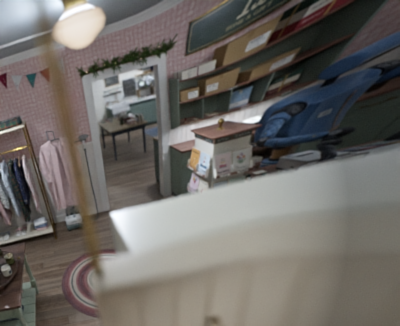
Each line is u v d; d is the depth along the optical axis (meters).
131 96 8.197
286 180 0.847
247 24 3.092
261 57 3.257
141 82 7.753
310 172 0.856
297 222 0.580
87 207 0.504
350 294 0.586
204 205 0.850
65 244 3.838
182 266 0.557
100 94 8.190
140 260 0.609
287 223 0.582
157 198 4.245
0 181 3.714
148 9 2.909
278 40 2.999
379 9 3.024
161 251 0.616
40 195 4.203
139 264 0.599
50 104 3.493
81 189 0.482
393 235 0.529
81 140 3.502
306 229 0.559
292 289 0.590
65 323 2.652
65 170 3.589
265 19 3.117
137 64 3.224
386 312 0.604
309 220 0.579
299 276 0.570
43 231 4.060
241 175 2.023
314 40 3.259
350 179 0.791
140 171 5.340
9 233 4.263
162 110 3.521
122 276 0.582
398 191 0.726
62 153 3.468
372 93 3.287
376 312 0.605
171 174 4.003
